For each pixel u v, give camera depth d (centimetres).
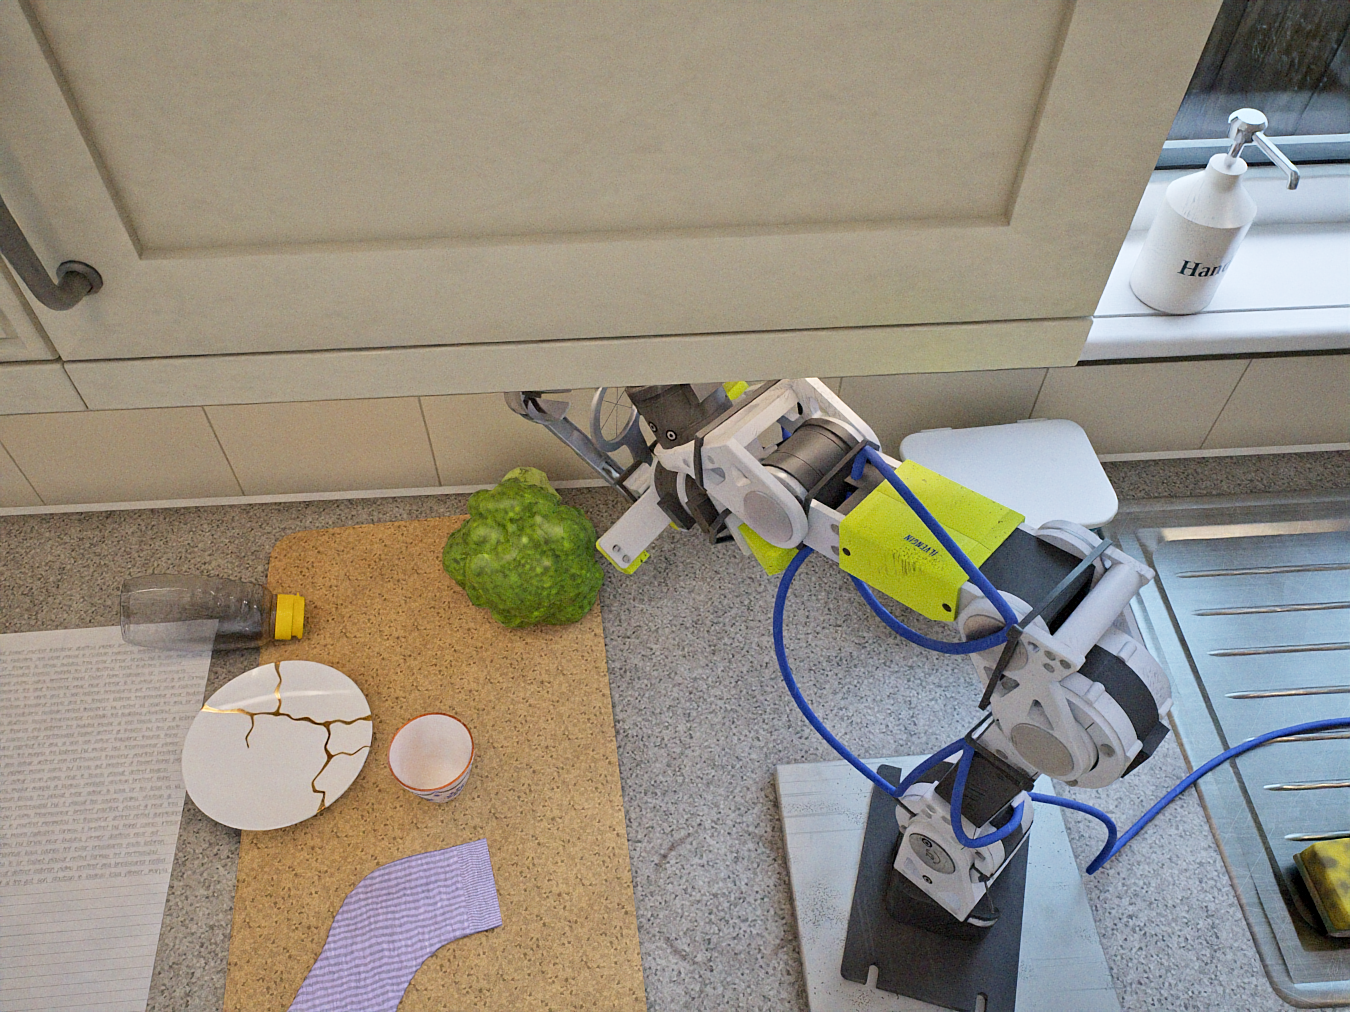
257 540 111.2
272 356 57.4
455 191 51.1
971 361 60.9
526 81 47.0
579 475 114.7
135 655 103.0
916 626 105.1
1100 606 55.7
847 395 107.8
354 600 106.4
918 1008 82.6
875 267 55.2
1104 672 58.2
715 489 67.3
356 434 107.7
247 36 44.7
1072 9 45.4
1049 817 91.7
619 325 57.2
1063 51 46.6
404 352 57.7
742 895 89.5
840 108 49.0
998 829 72.9
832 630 104.8
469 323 56.4
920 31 46.3
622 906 88.6
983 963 83.7
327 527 112.2
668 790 95.0
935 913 82.2
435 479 113.7
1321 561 110.3
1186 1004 84.5
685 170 51.0
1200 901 89.2
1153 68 47.5
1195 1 45.2
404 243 52.8
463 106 47.7
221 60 45.4
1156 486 115.6
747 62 46.9
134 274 52.6
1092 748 58.2
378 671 101.6
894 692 100.8
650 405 69.5
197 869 90.7
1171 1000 84.6
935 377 106.6
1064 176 51.6
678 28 45.6
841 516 62.2
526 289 54.9
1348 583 108.7
